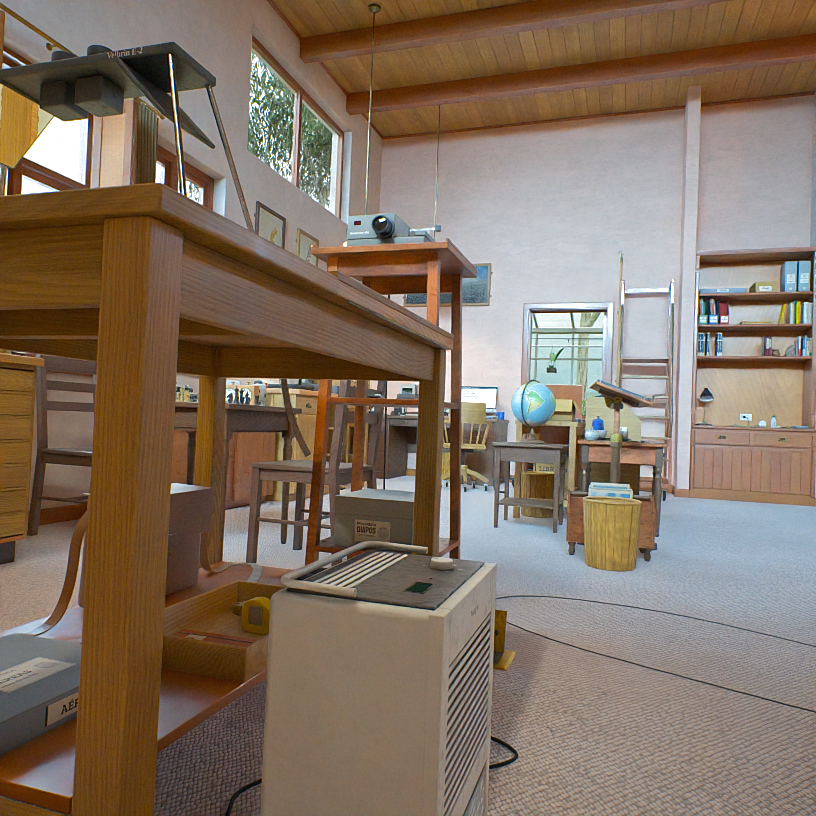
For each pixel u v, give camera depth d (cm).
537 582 291.2
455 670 76.7
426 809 70.6
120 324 71.3
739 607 263.4
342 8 614.6
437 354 181.9
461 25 611.7
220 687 108.3
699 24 618.2
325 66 714.6
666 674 186.7
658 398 697.5
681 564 345.3
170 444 75.0
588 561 329.7
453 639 74.8
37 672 100.0
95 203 71.7
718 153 758.2
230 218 558.3
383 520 214.2
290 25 641.7
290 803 75.5
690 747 143.9
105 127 420.5
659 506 432.8
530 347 833.2
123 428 70.7
